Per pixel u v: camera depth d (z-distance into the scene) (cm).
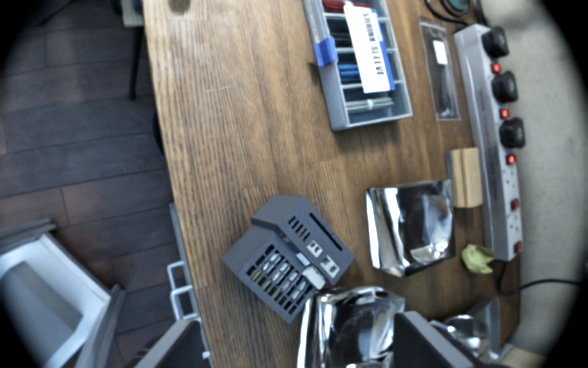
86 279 68.4
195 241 24.8
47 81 75.3
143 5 23.2
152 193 89.1
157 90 23.7
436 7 42.1
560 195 44.6
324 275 23.3
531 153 48.4
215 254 25.6
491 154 42.3
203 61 25.5
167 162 24.1
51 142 76.0
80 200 79.5
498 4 47.0
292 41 29.8
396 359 8.9
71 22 77.9
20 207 71.6
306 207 22.5
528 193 50.1
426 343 6.9
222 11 26.4
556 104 42.4
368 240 33.8
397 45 37.2
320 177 30.9
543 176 47.0
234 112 26.7
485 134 42.6
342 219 32.1
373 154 34.5
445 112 41.5
